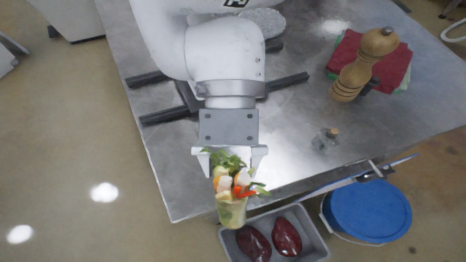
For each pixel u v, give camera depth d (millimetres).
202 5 247
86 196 1370
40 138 1535
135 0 247
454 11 2029
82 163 1458
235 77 285
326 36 720
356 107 608
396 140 567
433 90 629
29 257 1235
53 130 1560
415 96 622
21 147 1508
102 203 1352
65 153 1488
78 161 1464
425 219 1298
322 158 549
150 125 591
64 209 1339
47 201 1359
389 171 565
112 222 1306
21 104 1651
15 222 1311
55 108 1634
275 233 1242
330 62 639
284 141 568
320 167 539
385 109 605
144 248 1249
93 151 1492
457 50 1834
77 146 1508
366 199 1086
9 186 1399
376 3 784
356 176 576
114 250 1246
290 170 537
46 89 1705
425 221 1294
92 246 1255
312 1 791
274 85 616
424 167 1427
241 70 285
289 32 728
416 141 568
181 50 289
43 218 1319
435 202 1337
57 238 1274
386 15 758
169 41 277
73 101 1658
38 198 1367
